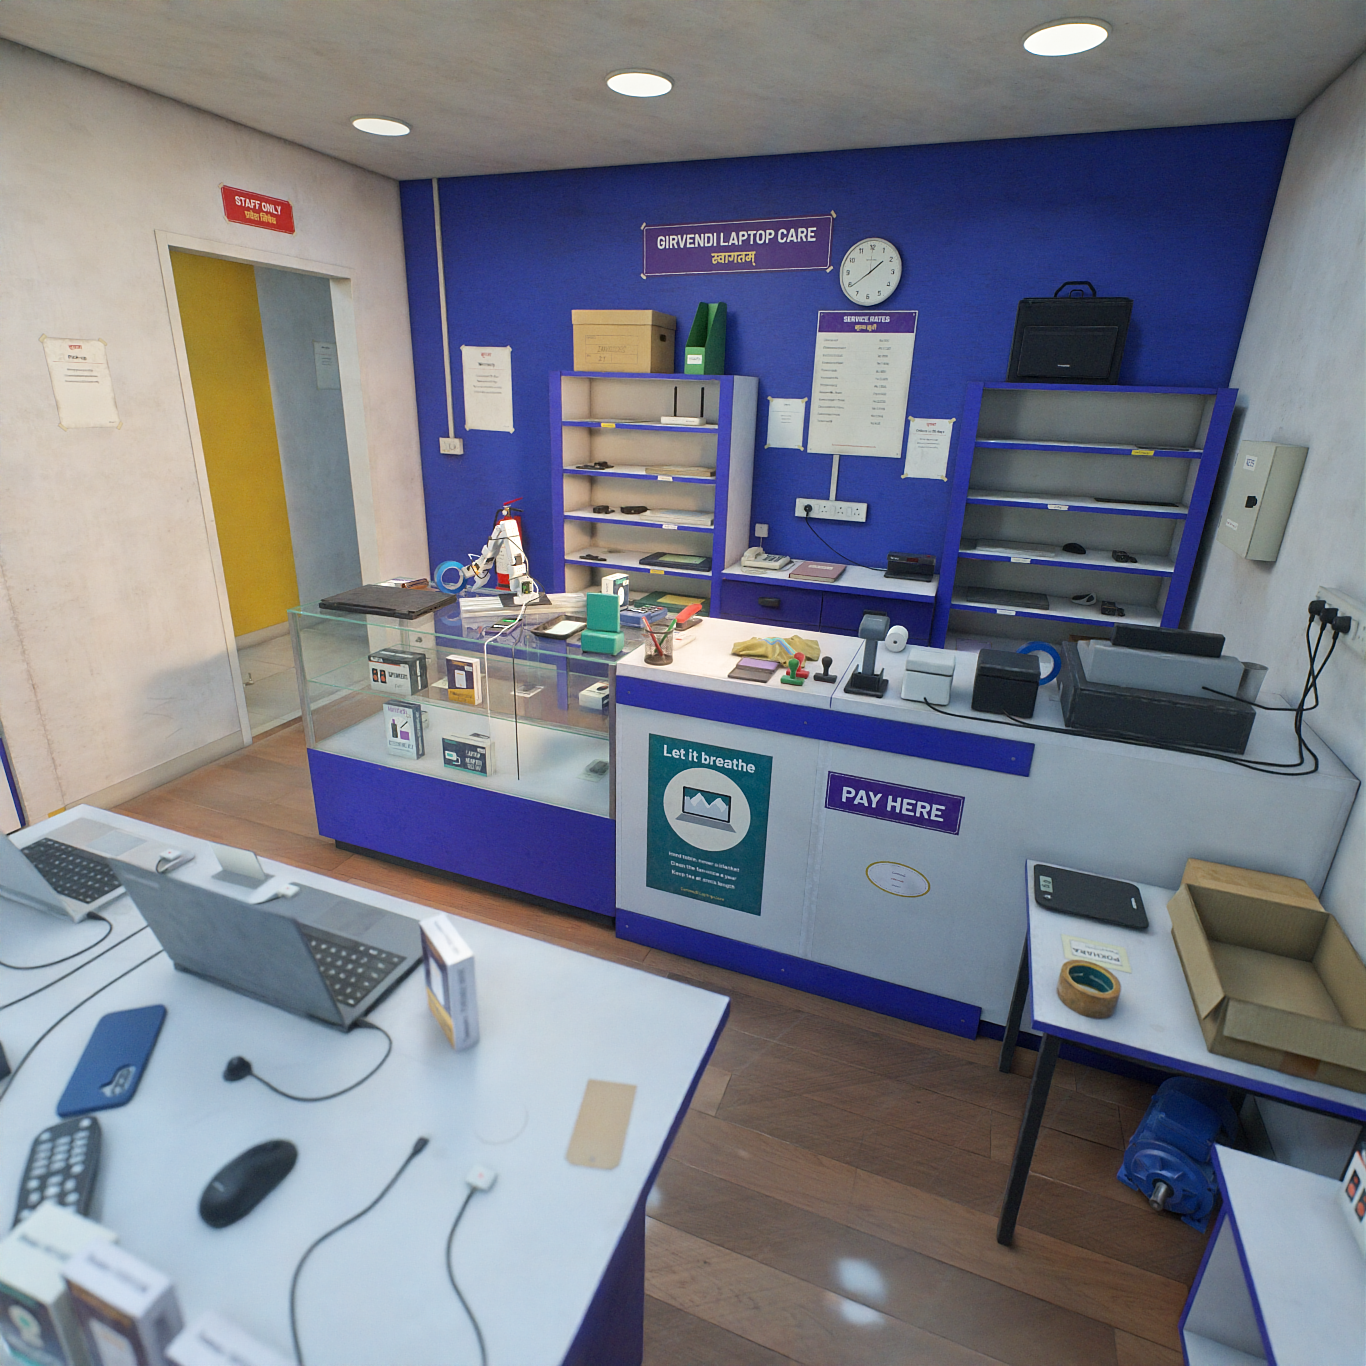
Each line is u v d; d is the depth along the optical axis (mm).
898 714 1940
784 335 3606
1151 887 1802
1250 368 2831
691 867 2310
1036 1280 1562
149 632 3177
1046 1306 1517
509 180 3845
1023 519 3473
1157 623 3133
